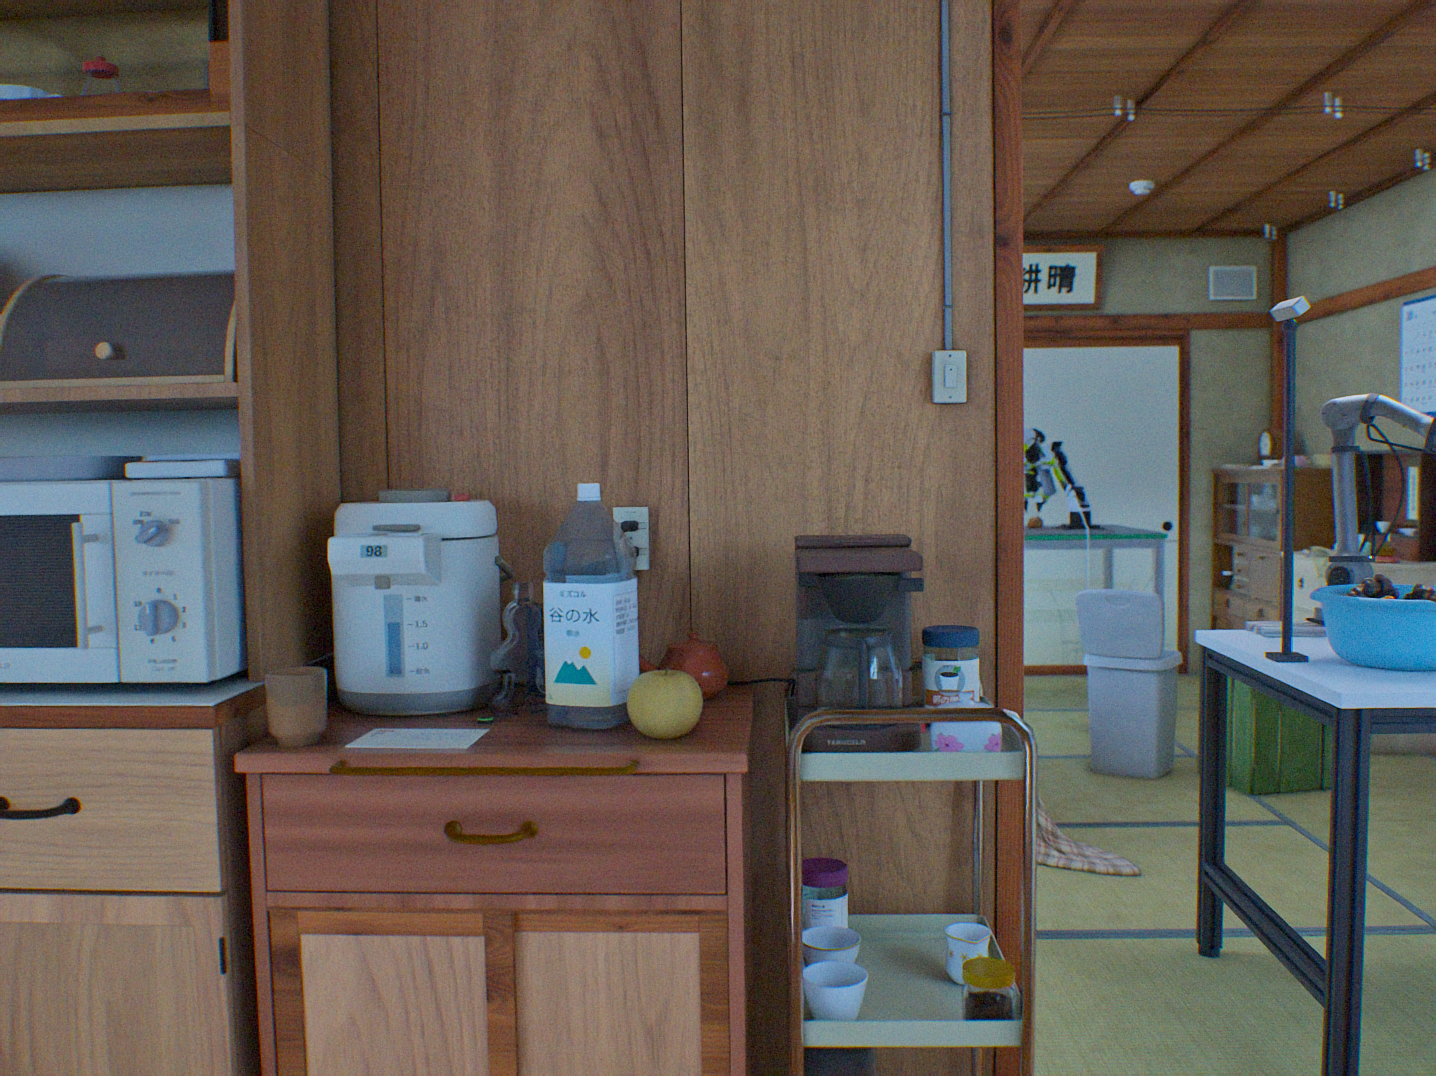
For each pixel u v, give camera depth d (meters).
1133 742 4.353
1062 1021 2.459
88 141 1.572
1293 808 3.926
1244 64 3.614
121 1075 1.455
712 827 1.418
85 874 1.442
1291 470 2.305
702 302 1.824
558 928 1.457
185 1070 1.451
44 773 1.437
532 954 1.465
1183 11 3.182
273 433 1.606
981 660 1.838
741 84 1.802
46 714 1.426
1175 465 6.406
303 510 1.706
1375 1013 2.448
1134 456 6.413
